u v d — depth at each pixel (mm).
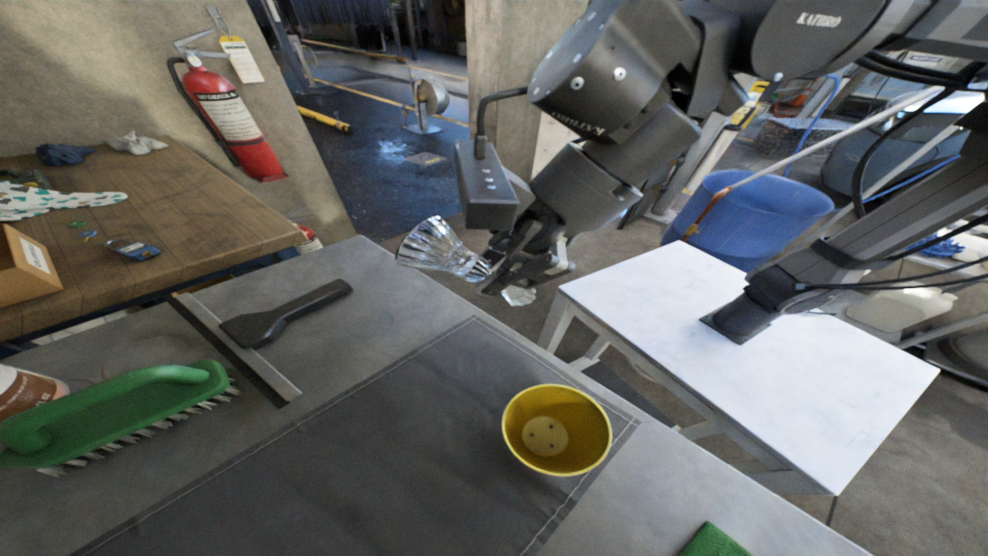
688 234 1327
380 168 2806
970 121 268
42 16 769
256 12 4964
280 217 689
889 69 226
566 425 353
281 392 361
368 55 7065
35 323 480
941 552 952
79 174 795
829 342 514
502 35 1581
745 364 475
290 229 657
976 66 241
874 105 4936
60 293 500
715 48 159
